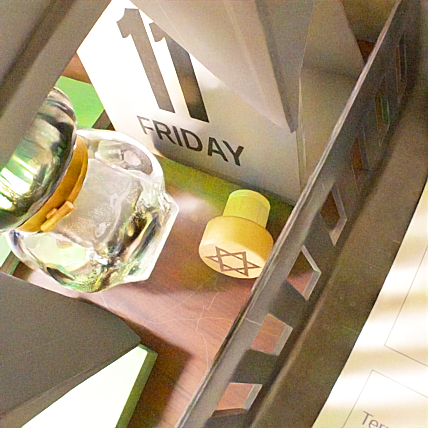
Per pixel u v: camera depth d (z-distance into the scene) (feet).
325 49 0.576
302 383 0.479
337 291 0.510
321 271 0.482
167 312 0.608
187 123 0.600
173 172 0.715
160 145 0.706
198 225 0.650
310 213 0.380
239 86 0.296
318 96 0.652
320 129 0.625
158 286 0.632
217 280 0.597
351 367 0.458
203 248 0.528
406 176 0.534
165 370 0.570
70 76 0.987
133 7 0.470
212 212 0.649
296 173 0.530
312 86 0.665
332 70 0.649
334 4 0.436
